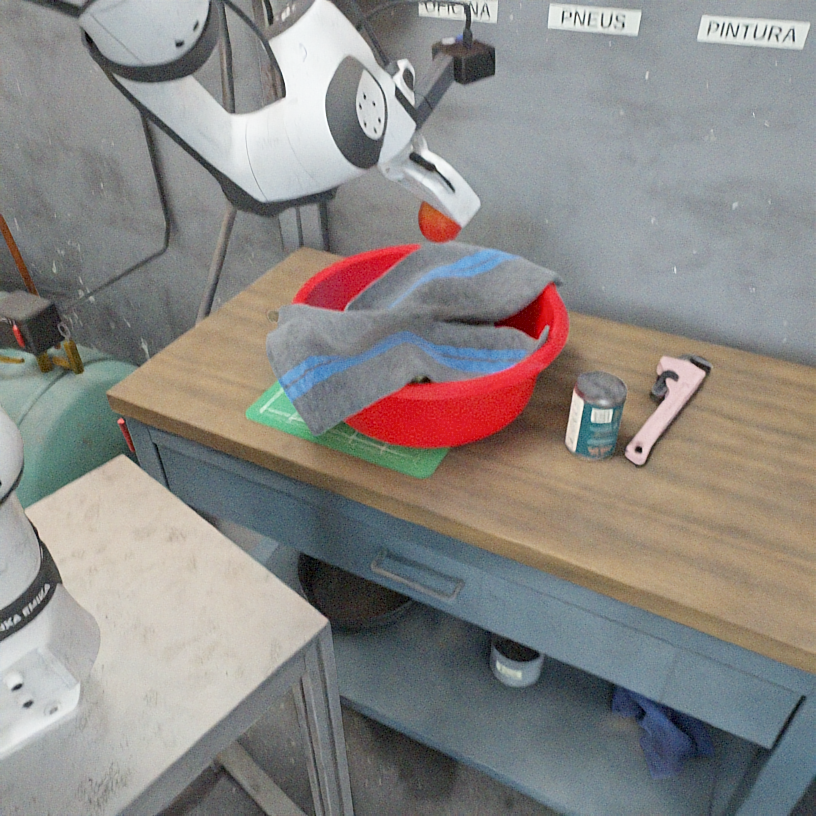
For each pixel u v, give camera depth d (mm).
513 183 1243
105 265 1882
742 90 1016
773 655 789
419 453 996
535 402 1084
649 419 1022
